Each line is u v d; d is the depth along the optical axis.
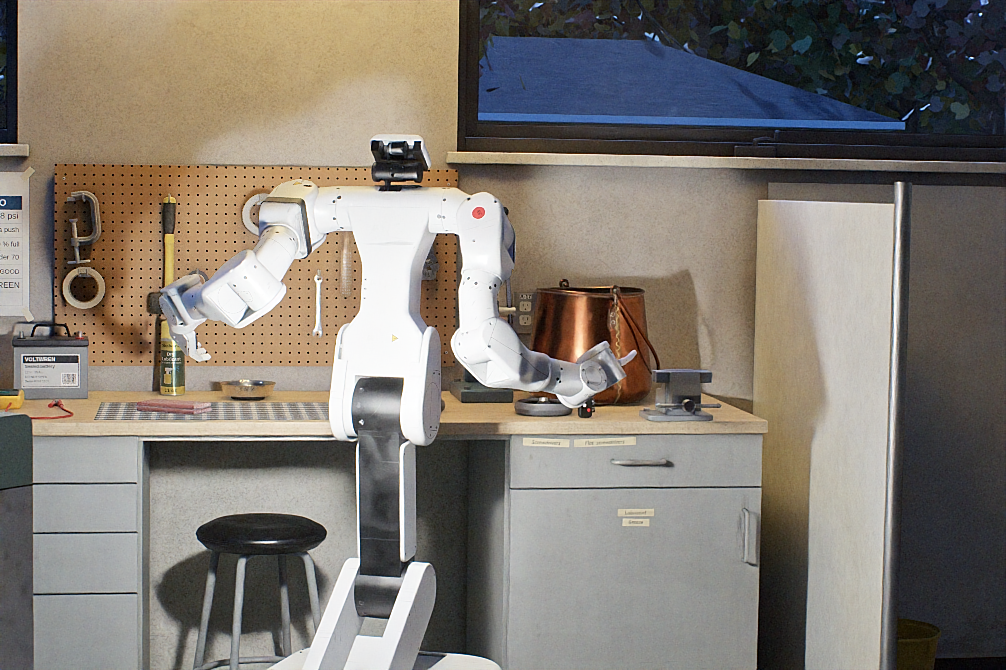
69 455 4.704
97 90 5.333
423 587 4.430
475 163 5.482
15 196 5.319
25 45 5.295
